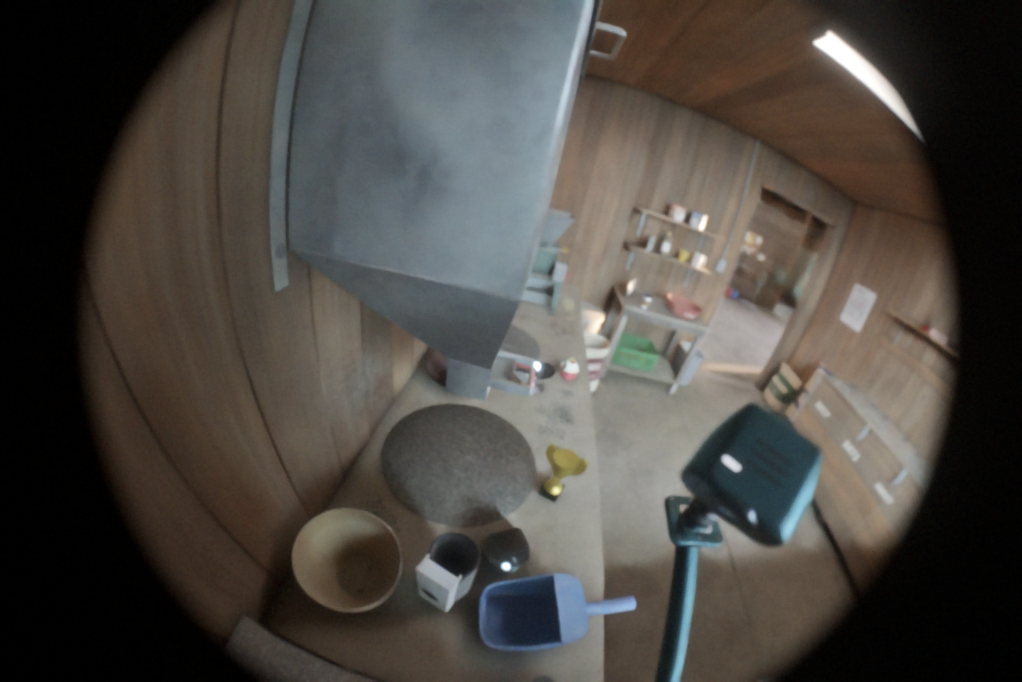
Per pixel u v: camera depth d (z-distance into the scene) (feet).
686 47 3.729
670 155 7.350
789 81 3.131
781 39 2.281
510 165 0.855
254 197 0.821
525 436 2.796
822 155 5.072
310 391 1.455
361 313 1.890
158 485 0.516
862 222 6.264
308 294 1.302
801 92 3.216
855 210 6.551
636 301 8.195
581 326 5.120
